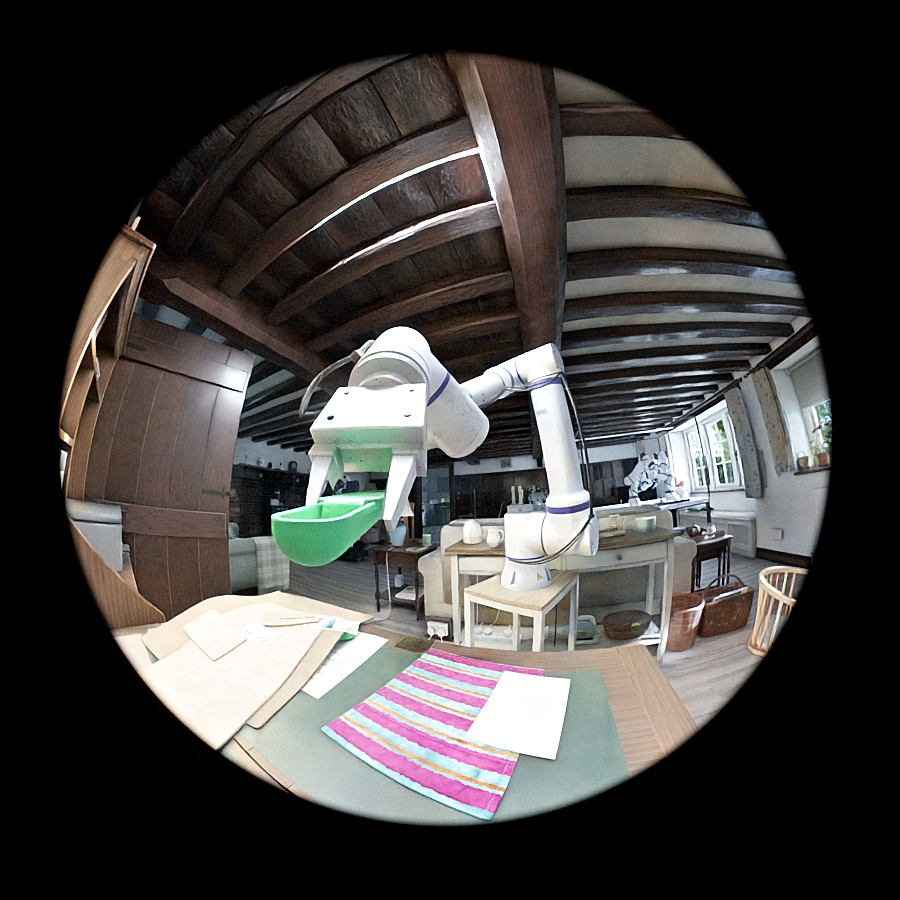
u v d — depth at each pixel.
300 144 0.392
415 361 0.267
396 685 0.261
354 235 0.814
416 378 0.262
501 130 0.336
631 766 0.072
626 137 0.333
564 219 0.614
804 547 0.659
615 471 4.905
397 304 1.180
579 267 0.887
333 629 0.376
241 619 0.319
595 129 0.316
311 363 1.501
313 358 1.503
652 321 1.257
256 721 0.131
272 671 0.228
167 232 0.464
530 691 0.232
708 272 0.684
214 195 0.403
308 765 0.098
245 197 0.506
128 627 0.156
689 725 0.083
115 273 0.187
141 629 0.175
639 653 0.249
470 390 0.643
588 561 1.059
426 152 0.461
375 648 0.367
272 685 0.201
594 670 0.248
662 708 0.126
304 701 0.195
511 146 0.378
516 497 5.624
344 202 0.601
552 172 0.435
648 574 1.090
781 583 0.684
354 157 0.488
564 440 0.736
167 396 0.774
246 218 0.592
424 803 0.076
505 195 0.544
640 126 0.251
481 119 0.319
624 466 4.845
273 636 0.309
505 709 0.204
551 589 0.726
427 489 10.283
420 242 0.817
